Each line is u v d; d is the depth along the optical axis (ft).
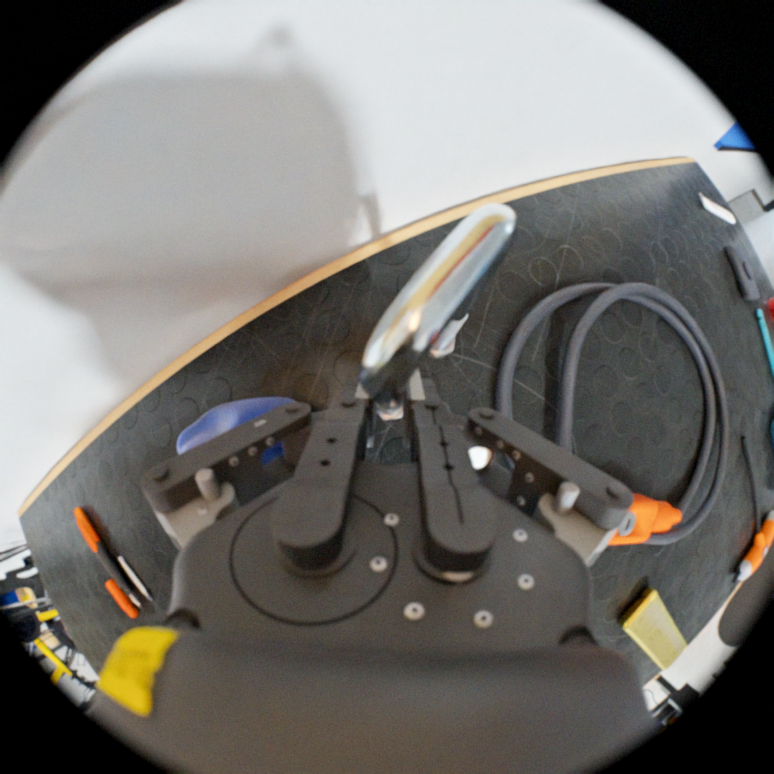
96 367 0.482
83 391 0.507
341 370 0.591
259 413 0.430
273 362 0.599
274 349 0.602
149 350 0.575
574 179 0.644
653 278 0.588
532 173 0.646
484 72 0.289
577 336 0.519
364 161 0.426
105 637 0.517
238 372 0.600
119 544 0.562
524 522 0.173
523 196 0.627
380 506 0.192
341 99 0.285
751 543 0.449
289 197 0.430
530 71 0.291
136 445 0.592
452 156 0.492
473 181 0.605
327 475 0.192
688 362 0.556
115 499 0.577
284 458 0.332
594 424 0.555
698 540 0.489
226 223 0.407
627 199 0.622
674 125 0.463
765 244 3.598
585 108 0.400
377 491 0.206
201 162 0.276
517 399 0.570
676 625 0.450
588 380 0.567
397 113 0.344
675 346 0.564
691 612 0.449
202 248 0.425
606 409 0.557
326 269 0.629
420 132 0.401
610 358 0.570
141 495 0.576
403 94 0.308
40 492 0.600
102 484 0.584
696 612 0.446
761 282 0.569
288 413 0.304
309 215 0.499
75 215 0.205
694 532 0.495
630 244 0.603
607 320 0.580
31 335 0.276
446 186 0.590
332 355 0.595
